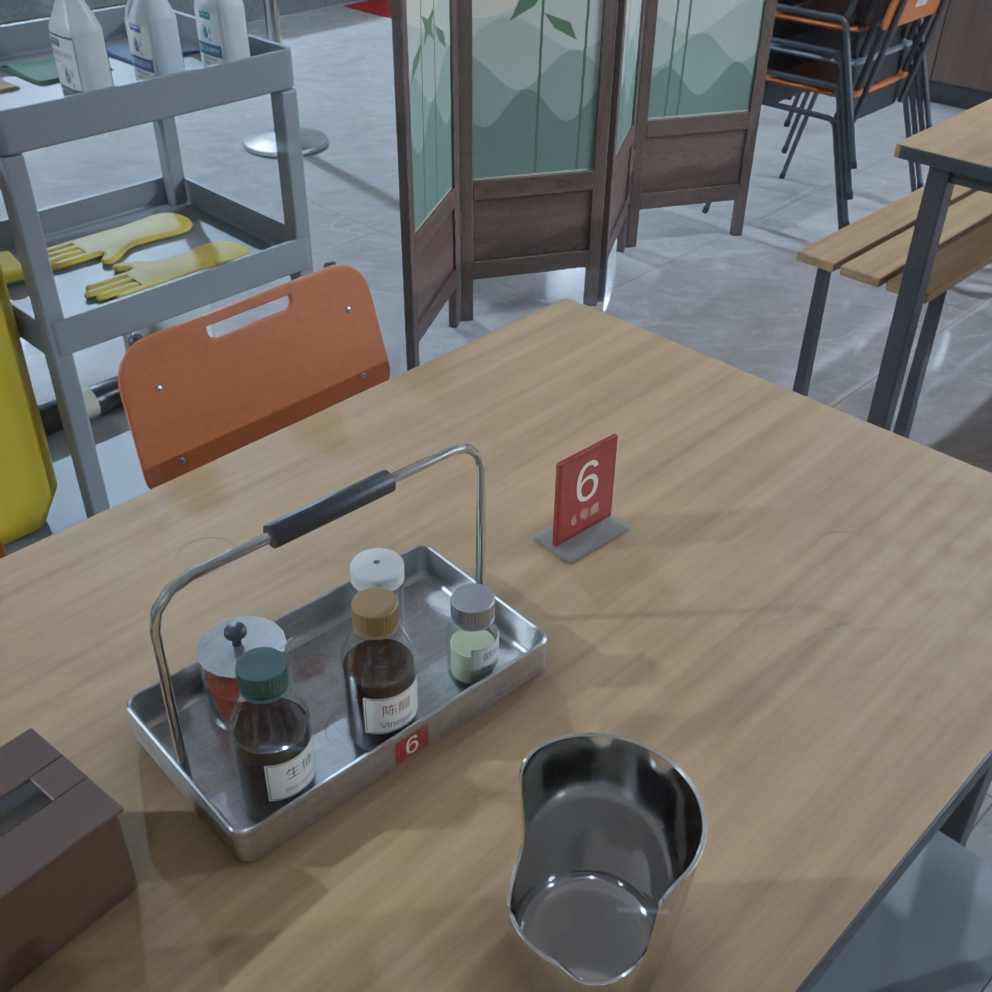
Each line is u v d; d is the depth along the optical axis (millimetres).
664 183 3395
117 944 710
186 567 1014
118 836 706
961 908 1082
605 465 1028
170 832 779
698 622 960
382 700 794
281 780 754
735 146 3389
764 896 742
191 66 1984
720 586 999
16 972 682
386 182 3922
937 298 2289
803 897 742
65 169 3982
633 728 860
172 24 1790
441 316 3083
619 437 1199
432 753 838
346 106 4630
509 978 693
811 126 4468
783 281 3287
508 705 879
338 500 763
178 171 2304
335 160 4099
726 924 725
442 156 2681
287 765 749
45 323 1775
